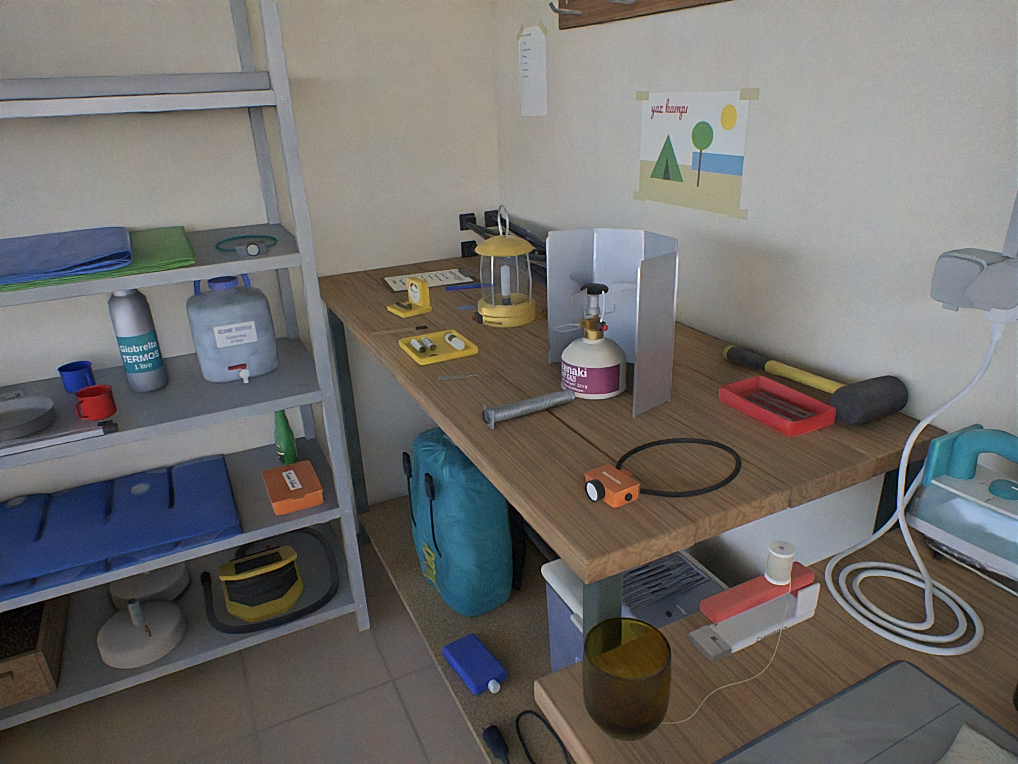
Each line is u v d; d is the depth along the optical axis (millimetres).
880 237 1011
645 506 830
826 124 1052
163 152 1697
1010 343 880
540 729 1440
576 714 656
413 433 2276
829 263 1099
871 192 1009
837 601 779
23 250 1467
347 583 1926
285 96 1363
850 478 900
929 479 851
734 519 827
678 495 841
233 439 2019
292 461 1936
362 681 1731
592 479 844
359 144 1891
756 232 1222
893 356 1031
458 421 1062
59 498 1774
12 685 1565
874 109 978
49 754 1573
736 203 1249
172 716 1656
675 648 727
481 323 1486
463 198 2075
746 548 1423
